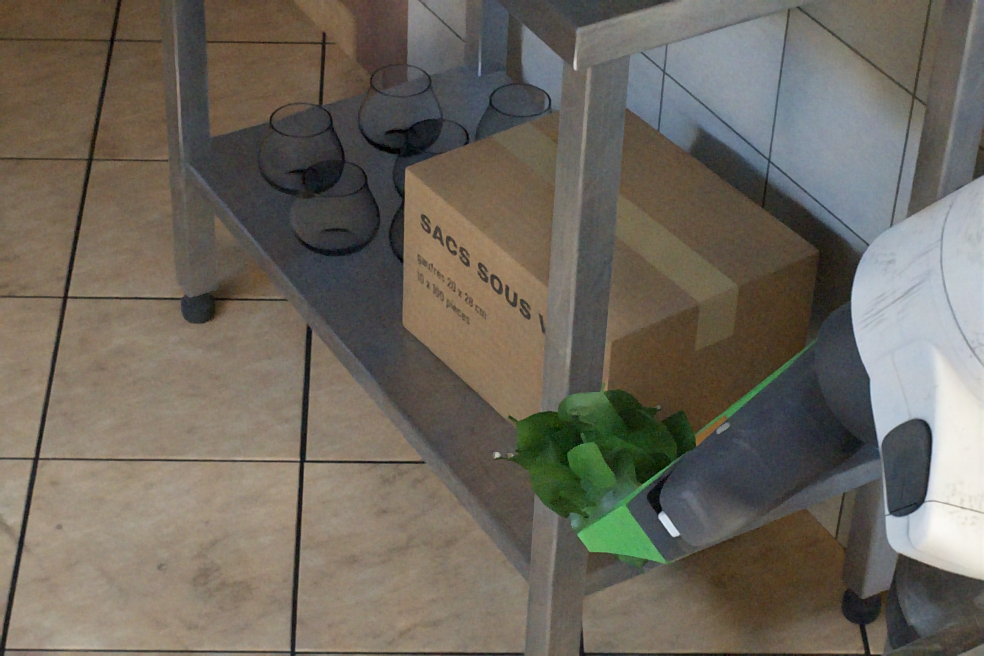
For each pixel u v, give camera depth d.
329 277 2.619
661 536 0.852
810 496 2.385
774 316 2.349
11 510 2.673
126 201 3.143
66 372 2.864
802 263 2.328
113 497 2.695
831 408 0.831
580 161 1.935
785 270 2.318
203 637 2.530
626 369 2.251
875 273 0.792
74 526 2.656
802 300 2.363
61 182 3.171
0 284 2.995
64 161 3.209
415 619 2.561
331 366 2.890
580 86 1.897
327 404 2.834
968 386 0.764
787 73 2.479
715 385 2.354
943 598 1.985
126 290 2.993
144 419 2.802
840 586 2.620
